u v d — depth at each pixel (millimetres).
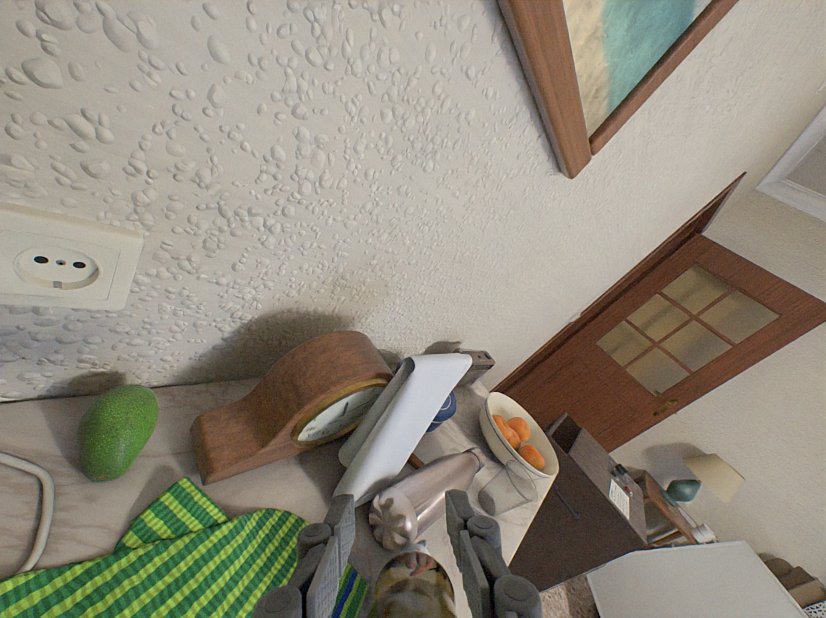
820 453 1864
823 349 1881
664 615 1372
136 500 281
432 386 364
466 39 273
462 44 274
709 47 500
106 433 265
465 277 620
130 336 302
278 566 306
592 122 444
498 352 1340
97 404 274
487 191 452
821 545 1841
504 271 710
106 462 263
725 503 2094
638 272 2356
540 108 367
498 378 1919
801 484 1901
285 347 456
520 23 262
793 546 1905
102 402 275
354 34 225
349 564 347
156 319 304
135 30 169
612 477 1164
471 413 781
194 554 269
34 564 221
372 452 352
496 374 1757
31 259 214
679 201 1161
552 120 377
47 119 174
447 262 537
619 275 1623
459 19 257
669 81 508
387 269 455
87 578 230
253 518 319
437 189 390
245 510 328
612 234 983
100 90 177
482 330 959
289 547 324
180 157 221
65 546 238
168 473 310
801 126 1414
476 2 255
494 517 553
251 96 218
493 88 326
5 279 208
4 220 187
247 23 190
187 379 390
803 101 1098
